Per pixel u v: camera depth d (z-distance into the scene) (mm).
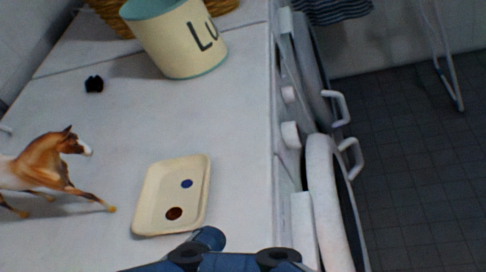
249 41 775
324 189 703
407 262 1524
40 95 879
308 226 536
